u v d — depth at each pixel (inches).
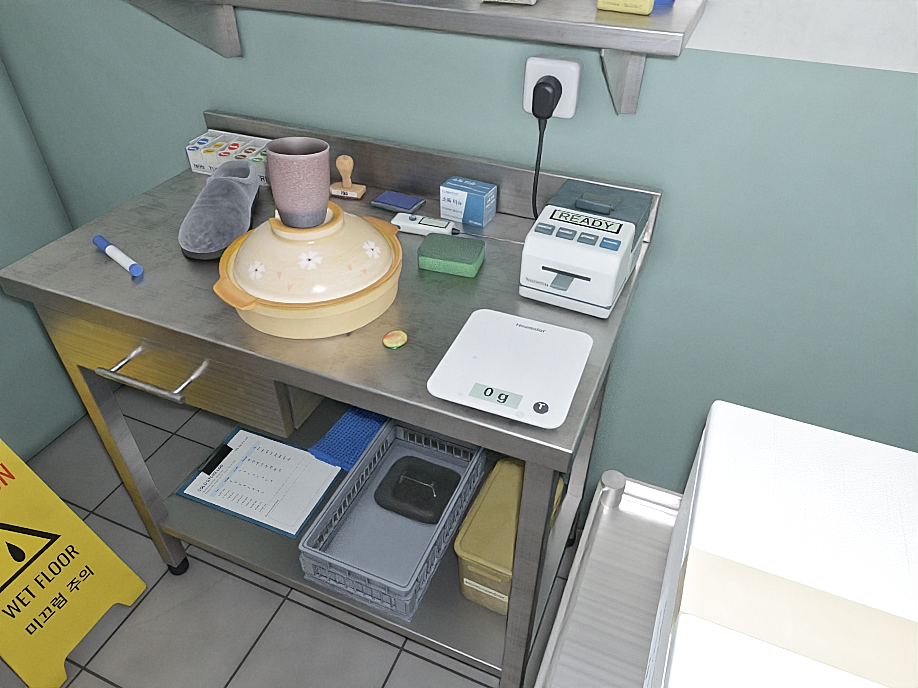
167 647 54.04
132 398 77.57
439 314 35.38
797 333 42.49
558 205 36.30
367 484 57.07
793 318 41.98
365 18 31.54
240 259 33.98
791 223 38.51
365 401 31.22
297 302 32.39
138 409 76.11
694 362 46.98
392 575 50.56
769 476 18.18
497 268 39.19
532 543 34.10
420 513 54.85
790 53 33.51
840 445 19.14
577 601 22.24
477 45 39.67
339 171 45.40
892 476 18.23
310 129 47.42
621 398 51.71
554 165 42.29
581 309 35.11
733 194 38.85
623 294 37.13
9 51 55.96
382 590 46.56
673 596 17.26
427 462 59.38
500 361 31.20
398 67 42.57
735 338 44.51
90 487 67.04
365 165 47.08
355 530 53.77
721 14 33.70
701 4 31.16
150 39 49.23
